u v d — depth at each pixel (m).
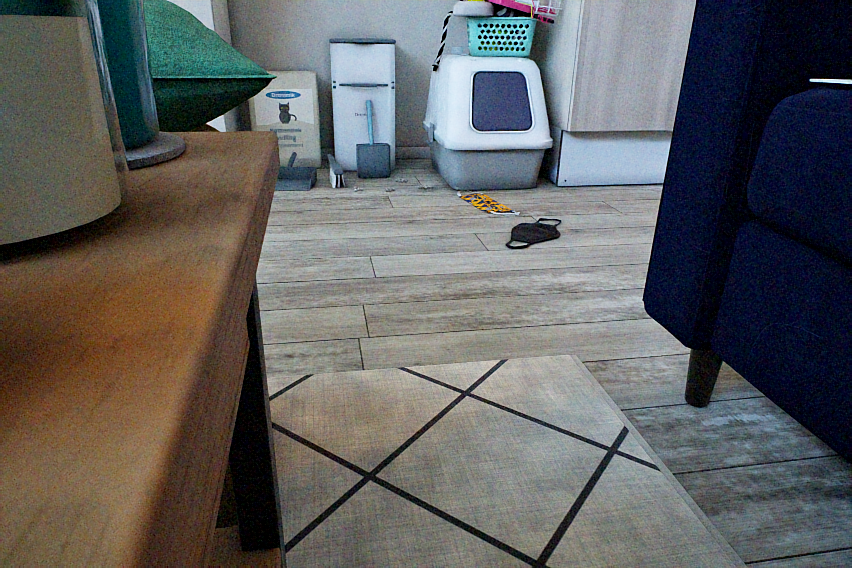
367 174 2.054
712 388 0.817
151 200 0.194
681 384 0.884
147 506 0.072
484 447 0.735
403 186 1.967
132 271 0.138
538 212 1.710
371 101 2.071
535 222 1.604
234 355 0.136
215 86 0.376
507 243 1.446
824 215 0.521
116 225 0.169
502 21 1.845
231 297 0.137
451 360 0.937
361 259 1.340
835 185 0.509
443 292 1.179
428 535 0.606
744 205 0.664
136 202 0.191
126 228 0.167
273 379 0.869
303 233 1.503
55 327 0.112
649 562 0.579
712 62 0.661
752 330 0.656
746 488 0.683
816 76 0.615
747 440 0.764
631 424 0.786
